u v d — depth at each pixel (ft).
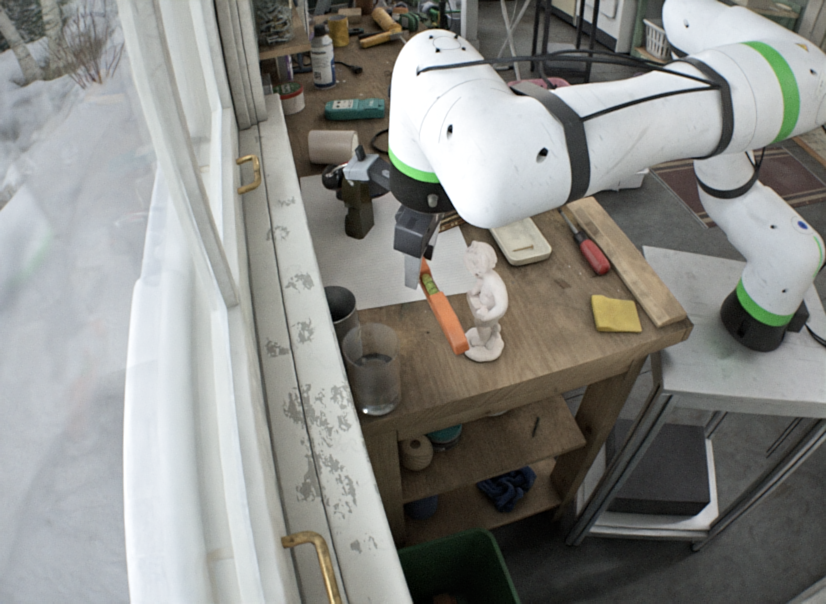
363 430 2.484
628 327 2.785
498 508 4.536
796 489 4.850
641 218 8.193
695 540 4.333
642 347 2.758
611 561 4.610
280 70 4.912
